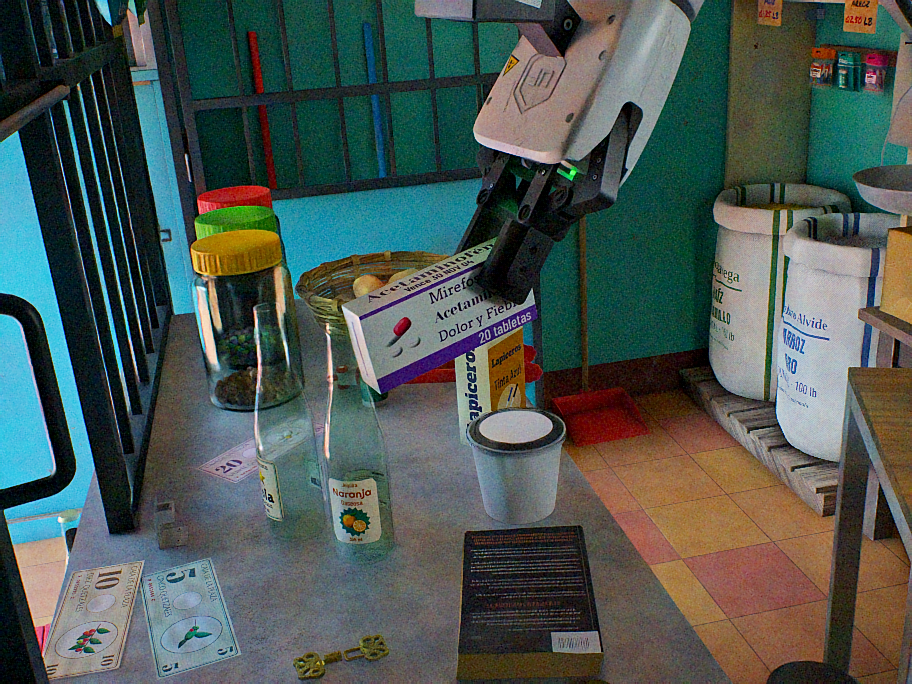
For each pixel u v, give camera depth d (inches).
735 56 117.76
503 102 21.24
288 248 99.89
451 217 102.54
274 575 35.07
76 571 36.10
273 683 29.72
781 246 111.32
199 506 40.03
